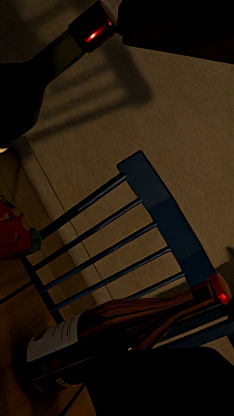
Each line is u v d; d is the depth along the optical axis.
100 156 1.960
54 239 2.034
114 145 1.925
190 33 0.070
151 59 1.805
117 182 0.935
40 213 2.047
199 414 0.067
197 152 1.777
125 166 0.926
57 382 0.426
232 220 1.754
